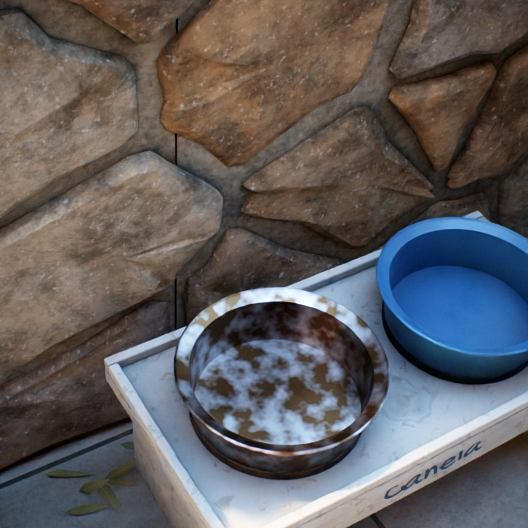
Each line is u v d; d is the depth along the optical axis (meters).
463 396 0.929
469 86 1.021
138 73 0.799
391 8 0.905
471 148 1.099
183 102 0.834
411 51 0.941
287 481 0.851
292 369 0.935
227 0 0.790
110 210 0.858
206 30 0.795
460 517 1.024
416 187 1.089
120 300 0.939
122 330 0.983
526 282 1.010
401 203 1.094
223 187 0.940
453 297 1.016
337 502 0.829
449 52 0.968
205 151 0.897
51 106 0.756
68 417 1.022
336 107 0.953
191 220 0.918
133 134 0.838
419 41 0.934
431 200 1.141
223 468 0.857
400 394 0.927
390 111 0.999
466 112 1.048
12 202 0.799
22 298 0.872
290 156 0.955
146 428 0.871
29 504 1.006
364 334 0.904
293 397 0.911
